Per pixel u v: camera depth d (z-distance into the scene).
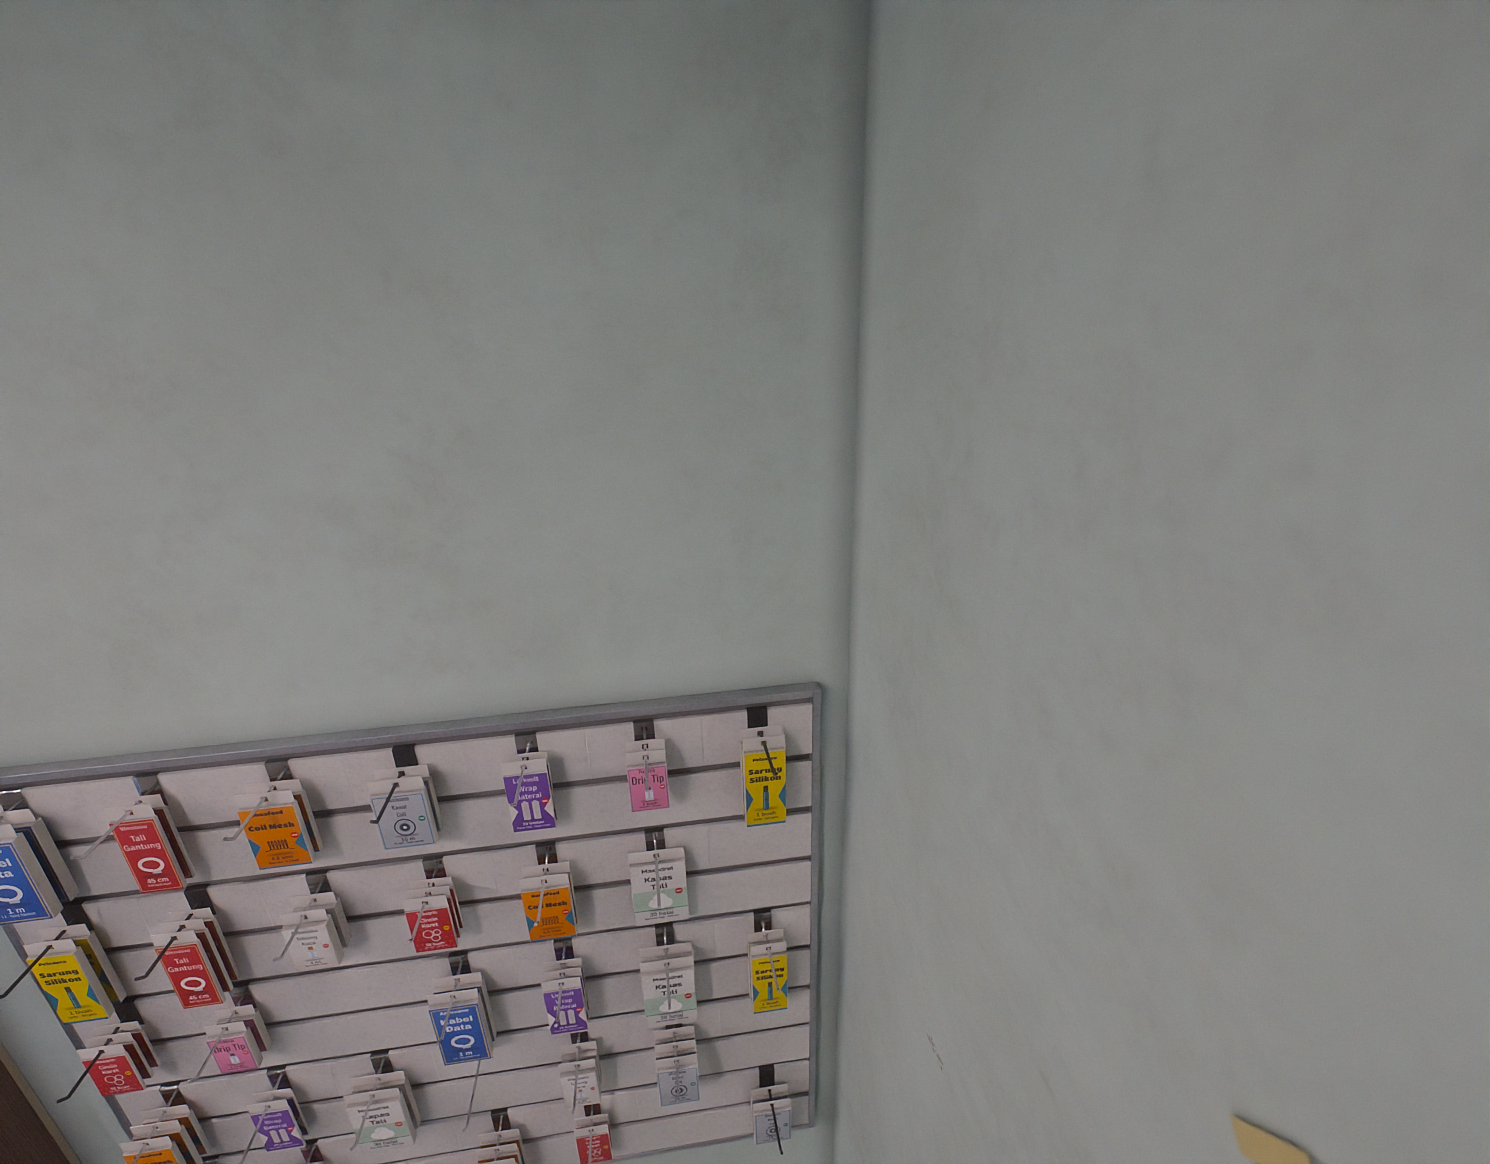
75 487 0.804
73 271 0.725
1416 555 0.259
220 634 0.891
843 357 0.862
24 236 0.709
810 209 0.795
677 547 0.928
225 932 1.059
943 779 0.719
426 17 0.685
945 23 0.574
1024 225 0.489
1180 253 0.355
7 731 0.903
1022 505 0.524
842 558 0.966
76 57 0.662
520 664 0.962
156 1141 1.085
